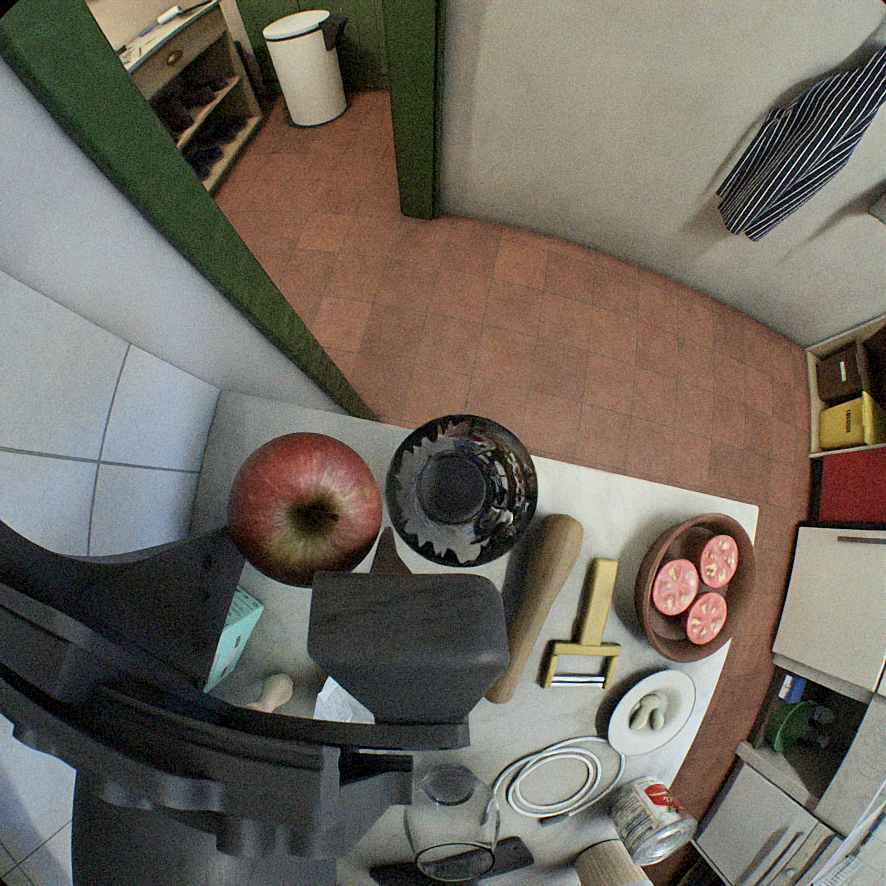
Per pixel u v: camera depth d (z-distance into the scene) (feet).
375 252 4.193
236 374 1.163
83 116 0.235
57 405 0.445
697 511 1.065
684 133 2.153
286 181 4.300
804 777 2.184
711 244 3.414
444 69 2.169
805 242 2.577
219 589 0.387
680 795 3.493
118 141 0.343
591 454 4.022
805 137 1.334
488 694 0.893
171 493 0.881
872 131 0.853
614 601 1.022
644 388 4.145
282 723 0.198
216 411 1.034
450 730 0.207
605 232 3.938
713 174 2.451
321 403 2.140
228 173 4.306
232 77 3.211
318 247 4.176
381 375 4.017
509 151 3.074
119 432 0.642
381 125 4.496
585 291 4.256
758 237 2.553
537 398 4.065
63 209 0.327
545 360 4.120
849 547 2.878
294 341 1.470
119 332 0.595
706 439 4.117
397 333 4.080
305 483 0.374
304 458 0.381
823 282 2.942
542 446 4.006
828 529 3.329
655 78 1.722
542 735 0.961
